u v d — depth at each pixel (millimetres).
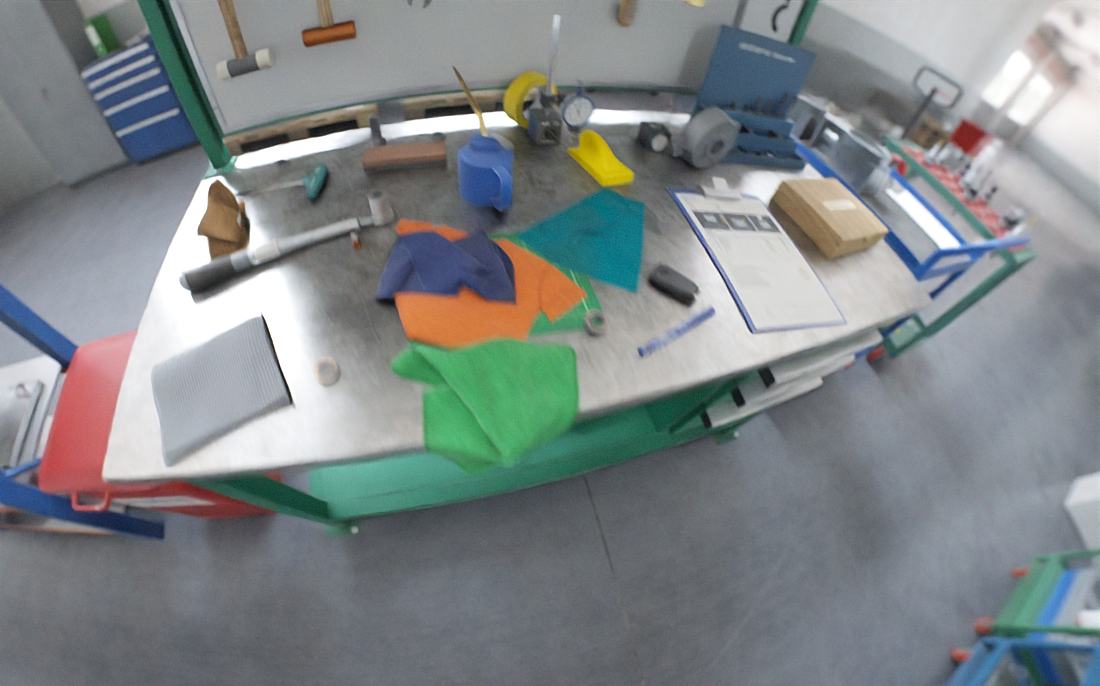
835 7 2427
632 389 389
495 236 518
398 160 612
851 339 542
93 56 1833
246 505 880
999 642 429
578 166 631
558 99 616
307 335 433
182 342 429
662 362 407
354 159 655
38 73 1544
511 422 357
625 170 598
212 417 367
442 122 732
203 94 553
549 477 953
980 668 412
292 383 397
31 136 1876
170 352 420
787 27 565
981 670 404
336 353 419
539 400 372
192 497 694
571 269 481
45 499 576
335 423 372
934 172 856
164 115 2176
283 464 347
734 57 572
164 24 409
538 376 395
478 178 518
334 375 395
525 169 622
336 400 386
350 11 500
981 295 892
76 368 651
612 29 592
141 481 338
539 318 439
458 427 365
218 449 351
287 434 364
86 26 1532
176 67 478
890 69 3011
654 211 562
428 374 400
